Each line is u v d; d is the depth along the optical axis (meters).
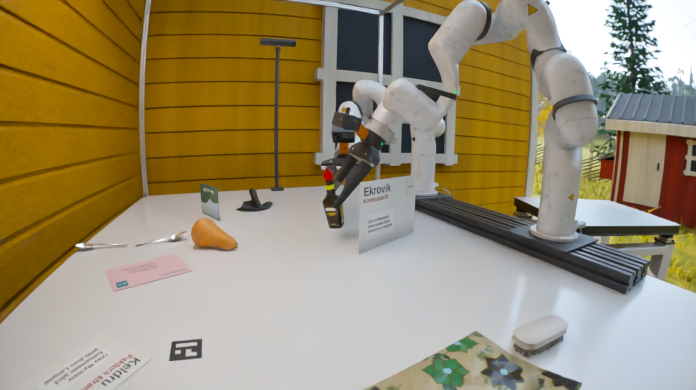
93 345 0.299
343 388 0.296
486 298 0.485
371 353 0.357
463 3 0.598
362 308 0.464
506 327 0.397
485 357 0.298
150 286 0.481
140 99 1.175
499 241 0.758
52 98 0.627
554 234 0.635
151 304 0.425
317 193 1.414
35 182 0.565
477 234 0.837
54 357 0.257
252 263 0.619
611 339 0.329
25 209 0.516
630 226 1.290
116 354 0.295
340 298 0.494
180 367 0.301
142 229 0.796
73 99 0.758
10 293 0.420
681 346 0.270
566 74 0.509
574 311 0.416
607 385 0.250
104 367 0.268
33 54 0.499
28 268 0.506
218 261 0.618
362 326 0.416
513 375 0.272
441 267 0.619
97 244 0.617
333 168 0.891
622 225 1.290
